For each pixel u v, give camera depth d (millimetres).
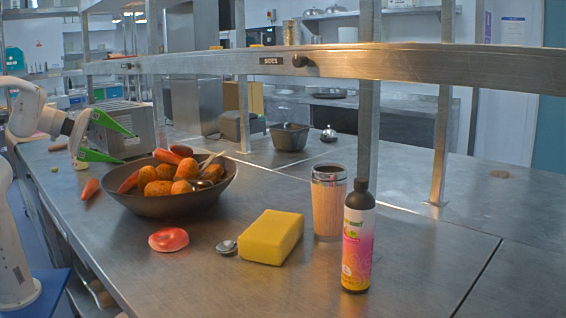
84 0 1598
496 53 448
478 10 2560
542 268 635
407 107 2737
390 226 866
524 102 2754
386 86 3320
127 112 1440
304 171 1297
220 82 1948
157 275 685
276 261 708
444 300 583
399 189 1100
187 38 1830
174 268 710
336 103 3069
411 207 968
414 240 793
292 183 1181
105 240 818
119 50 11347
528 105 2729
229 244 794
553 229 783
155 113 1238
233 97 2160
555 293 554
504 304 551
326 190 762
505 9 2685
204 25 1809
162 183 990
